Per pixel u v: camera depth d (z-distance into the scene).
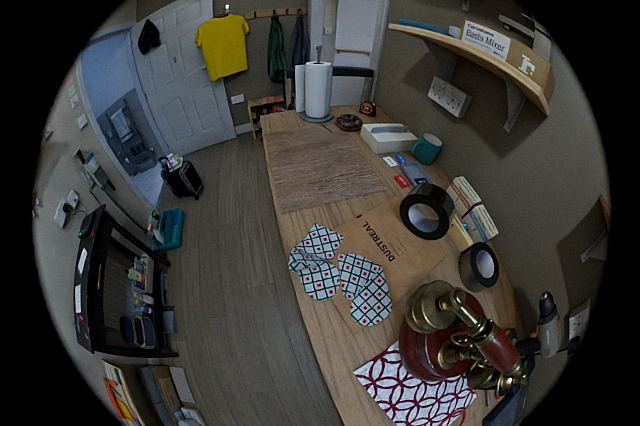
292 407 0.660
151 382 0.396
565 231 0.131
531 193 0.245
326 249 0.381
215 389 0.654
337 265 0.364
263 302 1.060
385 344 0.277
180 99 1.324
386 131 0.599
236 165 1.760
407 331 0.246
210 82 1.354
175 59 0.927
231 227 1.355
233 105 1.780
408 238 0.403
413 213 0.403
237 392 0.676
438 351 0.188
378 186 0.496
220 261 1.192
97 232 0.402
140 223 1.060
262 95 1.817
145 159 1.695
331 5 1.039
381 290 0.324
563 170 0.121
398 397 0.203
